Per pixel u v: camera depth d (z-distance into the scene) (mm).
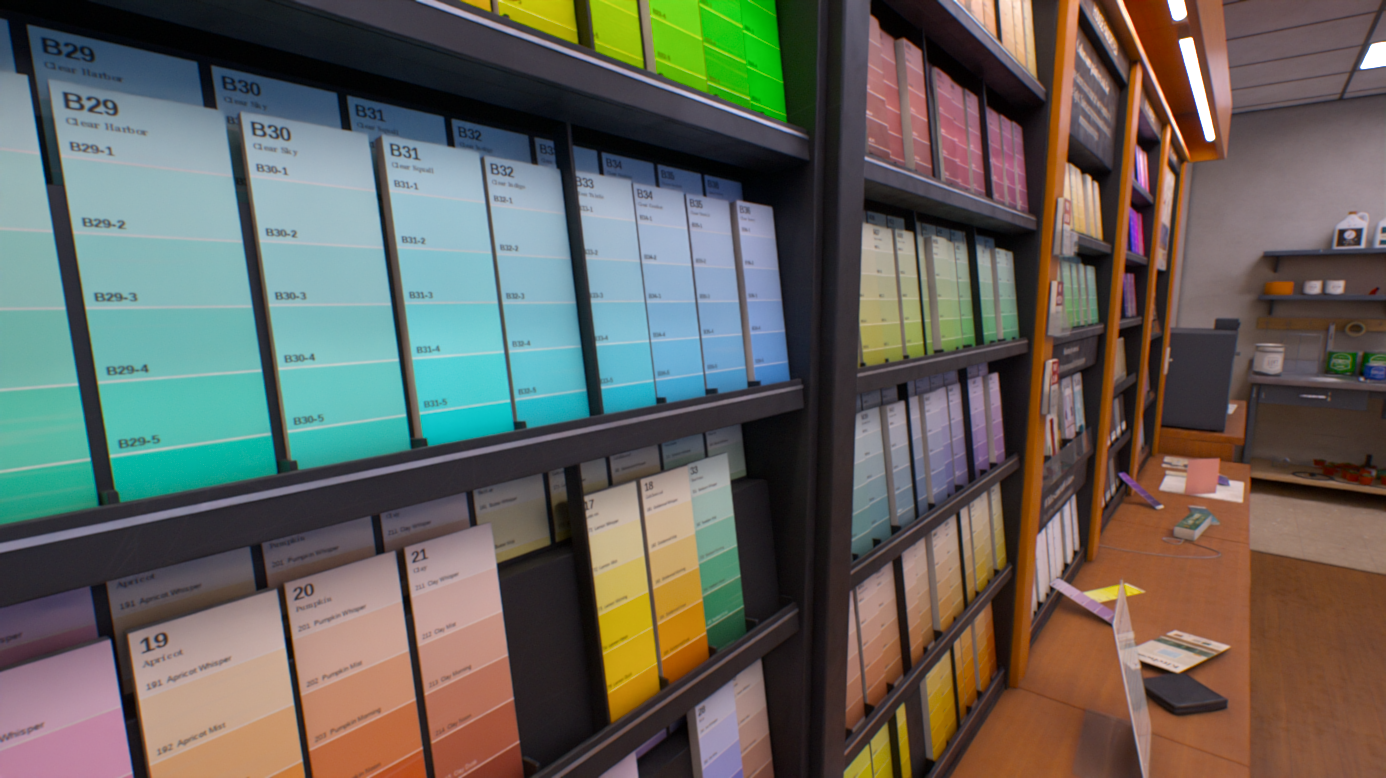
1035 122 1076
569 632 418
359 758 317
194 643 266
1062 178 1116
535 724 395
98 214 233
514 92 341
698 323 483
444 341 324
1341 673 2668
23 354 217
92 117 233
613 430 393
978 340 959
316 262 284
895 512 779
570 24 362
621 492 447
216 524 242
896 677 837
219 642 272
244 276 266
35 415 219
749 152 489
